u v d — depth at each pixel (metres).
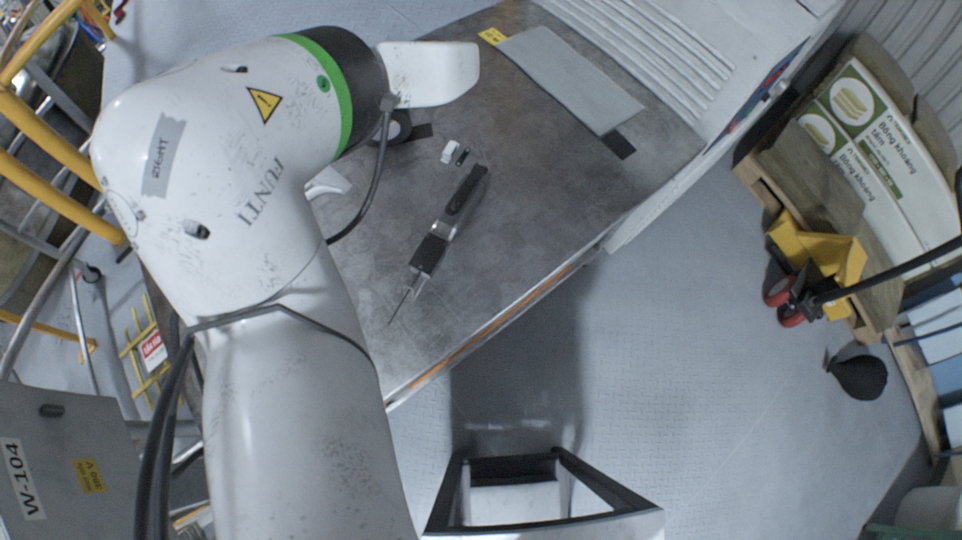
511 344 1.336
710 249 1.460
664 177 0.650
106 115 0.106
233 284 0.159
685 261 1.442
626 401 1.262
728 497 1.112
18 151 0.971
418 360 0.543
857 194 1.254
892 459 1.051
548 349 1.330
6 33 0.357
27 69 0.521
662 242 1.469
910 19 0.751
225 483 0.110
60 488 0.203
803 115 1.351
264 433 0.125
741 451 1.173
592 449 1.207
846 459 1.102
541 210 0.624
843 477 1.072
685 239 1.475
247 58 0.157
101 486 0.272
